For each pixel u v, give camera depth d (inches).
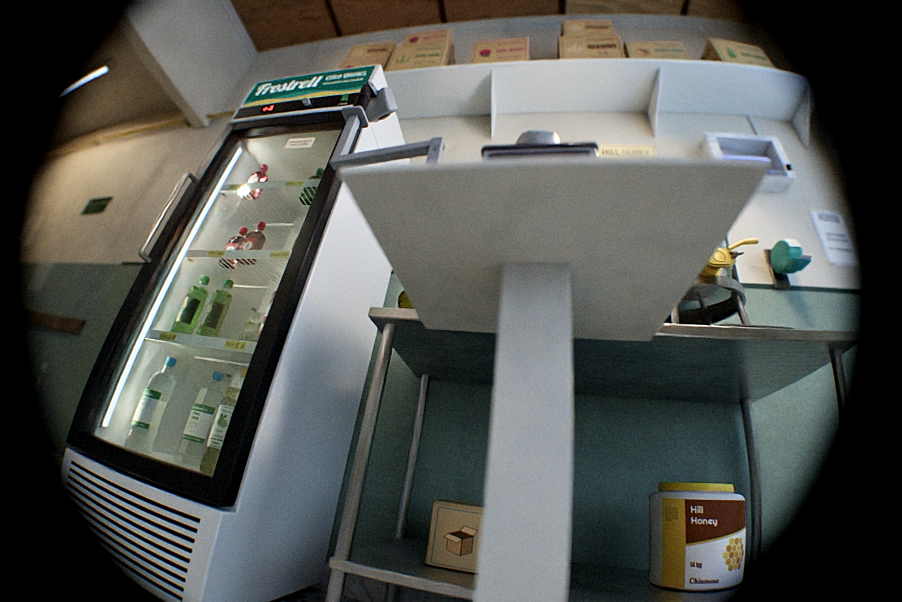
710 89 67.23
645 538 40.74
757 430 43.66
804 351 29.61
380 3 101.13
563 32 76.91
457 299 28.42
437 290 27.58
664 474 43.74
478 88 77.12
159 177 95.68
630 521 41.99
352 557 29.10
